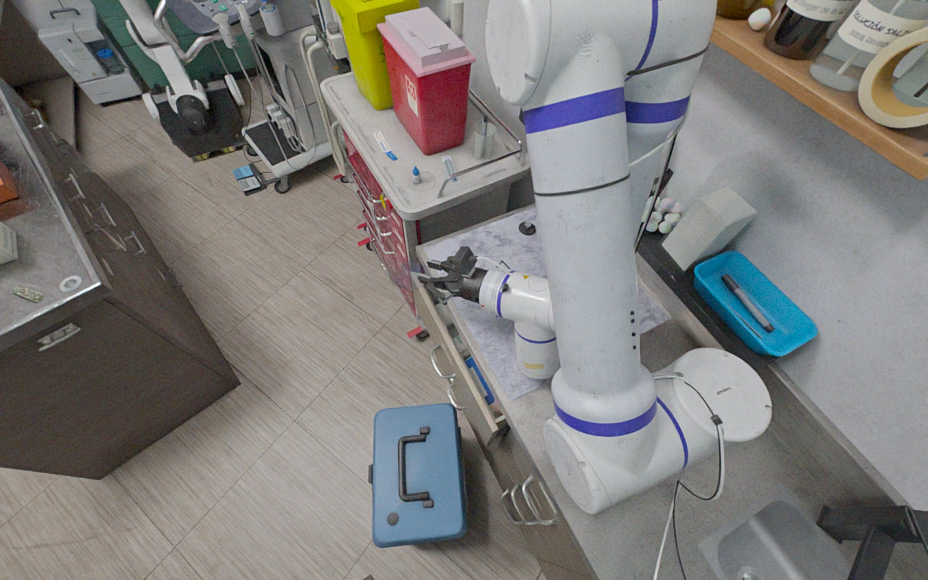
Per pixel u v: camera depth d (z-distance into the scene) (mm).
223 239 2268
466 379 1039
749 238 796
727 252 816
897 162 457
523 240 1154
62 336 1107
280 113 2318
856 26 457
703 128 796
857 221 625
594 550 767
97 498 1583
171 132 2470
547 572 1346
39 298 1050
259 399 1808
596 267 483
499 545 1551
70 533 1519
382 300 2100
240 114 2849
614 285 494
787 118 658
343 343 1965
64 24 2468
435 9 1648
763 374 859
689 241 805
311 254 2237
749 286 814
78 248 1121
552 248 504
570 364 567
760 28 569
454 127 1232
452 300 1044
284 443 1715
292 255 2228
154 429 1632
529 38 378
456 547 1542
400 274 1744
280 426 1751
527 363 823
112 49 2657
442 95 1115
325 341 1967
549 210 482
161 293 1641
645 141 534
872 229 612
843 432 773
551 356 802
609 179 446
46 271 1096
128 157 2582
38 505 1563
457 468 1194
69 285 1091
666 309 1052
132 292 1309
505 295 752
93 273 1081
